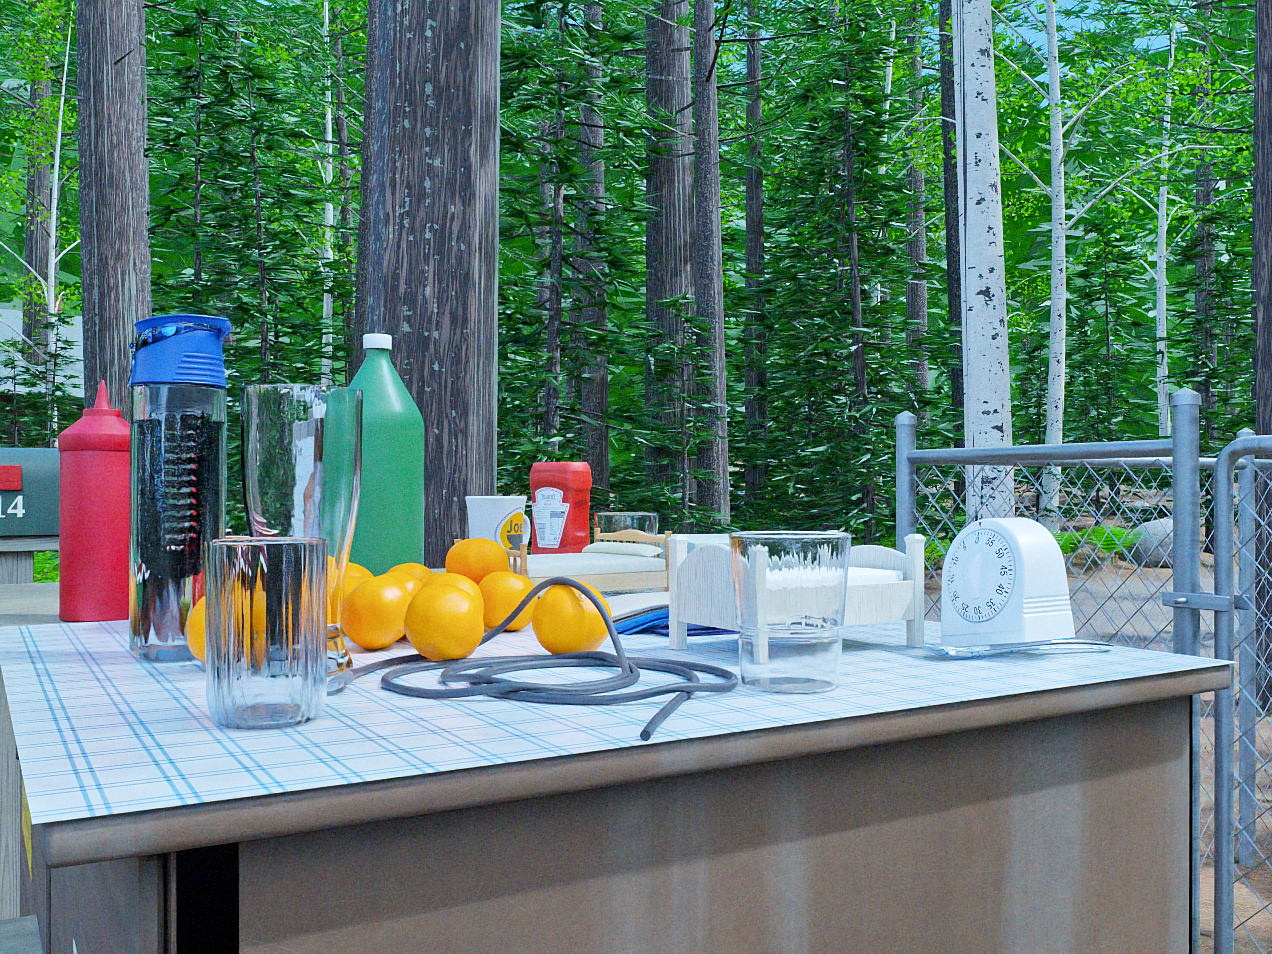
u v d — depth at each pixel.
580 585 0.840
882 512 14.051
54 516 2.760
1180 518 2.112
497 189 3.466
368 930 0.523
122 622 1.093
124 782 0.494
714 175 12.088
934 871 0.708
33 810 0.450
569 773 0.555
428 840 0.538
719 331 12.084
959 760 0.720
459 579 0.931
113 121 10.172
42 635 0.993
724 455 12.080
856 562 0.980
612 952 0.589
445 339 3.230
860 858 0.677
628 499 11.898
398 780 0.511
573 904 0.577
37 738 0.580
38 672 0.791
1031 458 2.425
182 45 35.660
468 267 3.241
